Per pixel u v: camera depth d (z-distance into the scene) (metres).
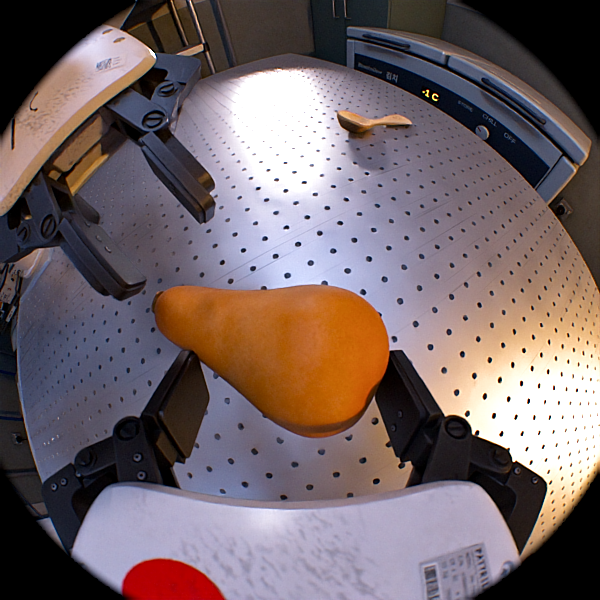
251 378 0.076
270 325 0.077
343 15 0.507
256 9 0.496
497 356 0.168
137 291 0.081
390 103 0.319
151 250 0.245
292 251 0.222
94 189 0.335
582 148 0.136
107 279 0.060
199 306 0.092
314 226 0.230
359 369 0.070
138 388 0.192
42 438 0.170
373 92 0.340
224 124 0.329
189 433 0.076
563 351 0.152
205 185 0.077
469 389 0.163
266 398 0.074
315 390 0.067
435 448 0.050
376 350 0.075
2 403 0.522
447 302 0.191
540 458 0.118
